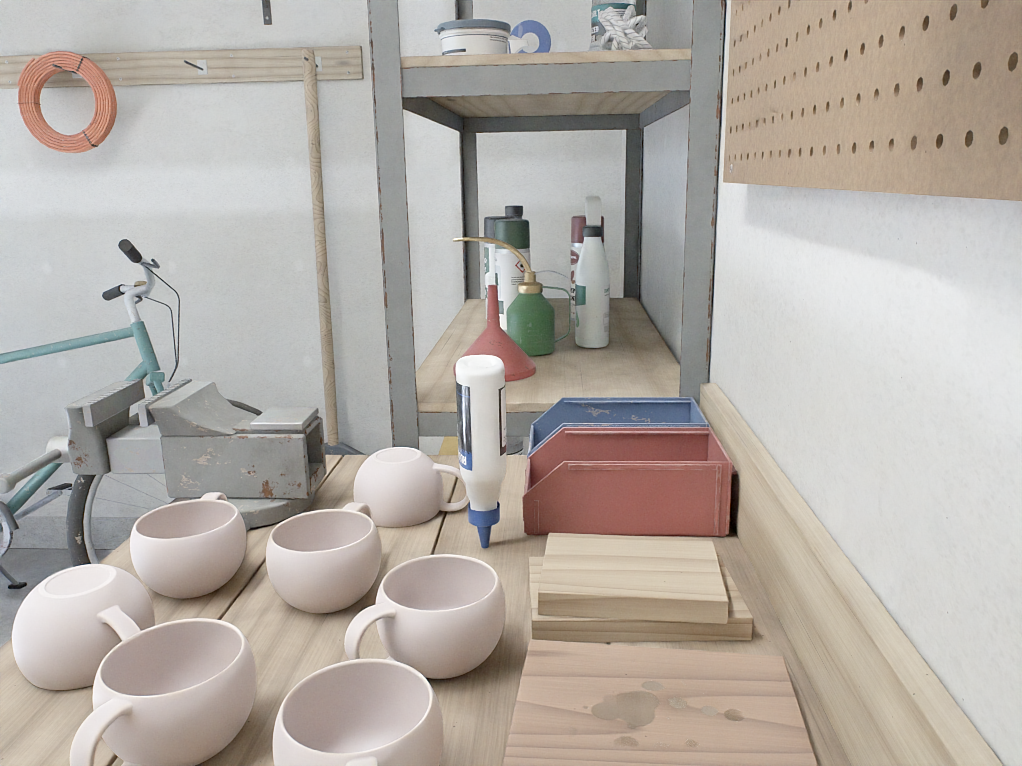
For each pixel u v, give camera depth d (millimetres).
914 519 424
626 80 916
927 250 408
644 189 1736
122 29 2348
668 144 1358
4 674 561
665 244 1400
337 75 2326
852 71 443
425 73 927
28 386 2642
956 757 340
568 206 2397
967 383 369
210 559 638
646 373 1154
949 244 385
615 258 2426
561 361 1236
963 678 373
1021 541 326
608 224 2403
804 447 613
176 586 635
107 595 553
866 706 436
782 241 671
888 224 456
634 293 1847
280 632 606
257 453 789
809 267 599
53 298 2562
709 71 905
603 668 523
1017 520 329
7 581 2562
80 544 2065
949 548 386
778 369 685
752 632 594
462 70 924
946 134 336
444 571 599
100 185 2465
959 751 343
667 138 1370
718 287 939
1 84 2389
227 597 658
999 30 295
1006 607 337
